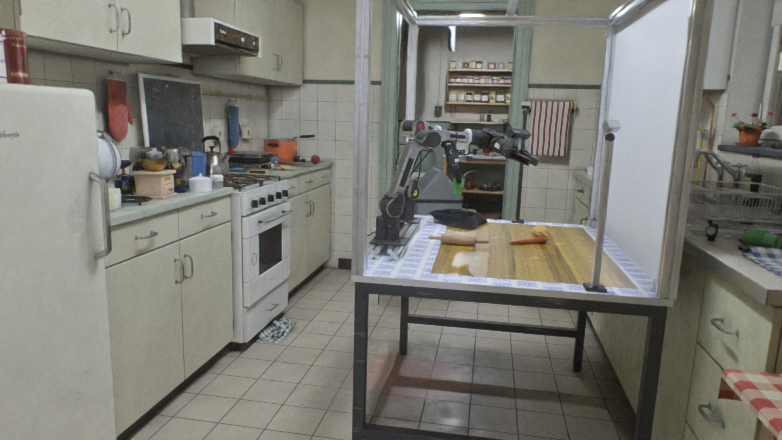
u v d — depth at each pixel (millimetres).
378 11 4197
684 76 1520
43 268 1555
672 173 1569
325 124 4423
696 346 1647
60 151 1589
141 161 2305
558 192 4186
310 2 4278
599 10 3919
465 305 3790
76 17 1998
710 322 1557
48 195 1556
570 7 3950
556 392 2607
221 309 2743
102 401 1836
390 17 4172
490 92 7373
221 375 2675
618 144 2372
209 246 2584
